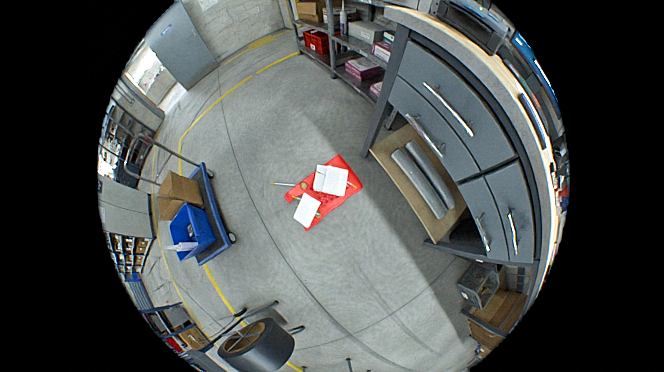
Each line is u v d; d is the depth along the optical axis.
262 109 1.176
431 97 0.271
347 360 0.535
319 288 0.793
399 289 0.755
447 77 0.195
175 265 0.793
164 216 0.500
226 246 0.725
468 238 0.593
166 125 1.403
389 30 0.608
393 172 0.816
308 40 1.157
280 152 1.048
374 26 0.621
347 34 0.767
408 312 0.685
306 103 1.157
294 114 1.132
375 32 0.598
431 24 0.116
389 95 0.424
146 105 0.830
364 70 0.962
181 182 0.648
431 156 0.830
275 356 0.279
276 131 1.099
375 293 0.763
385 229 0.877
